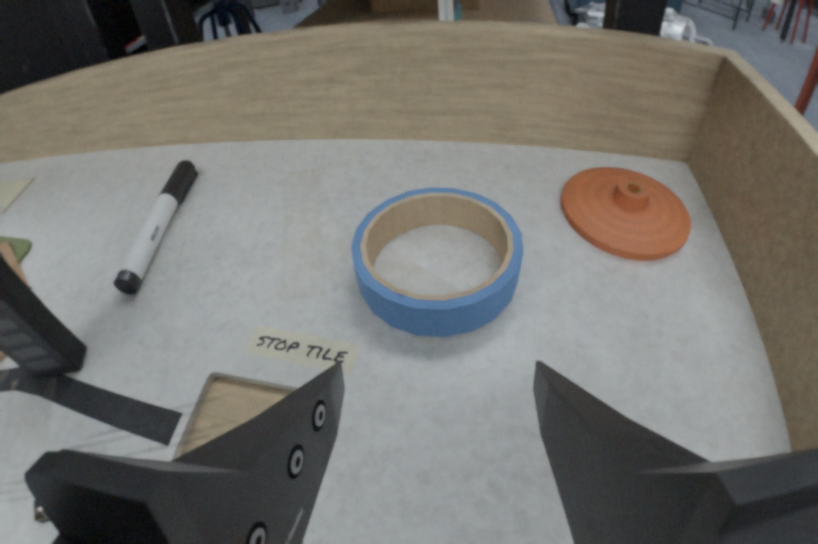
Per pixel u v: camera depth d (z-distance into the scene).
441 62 0.283
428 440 0.177
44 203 0.349
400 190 0.294
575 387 0.099
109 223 0.308
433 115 0.317
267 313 0.232
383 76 0.299
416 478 0.166
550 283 0.229
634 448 0.071
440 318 0.199
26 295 0.176
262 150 0.352
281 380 0.203
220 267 0.260
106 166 0.377
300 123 0.344
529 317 0.215
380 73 0.298
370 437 0.180
